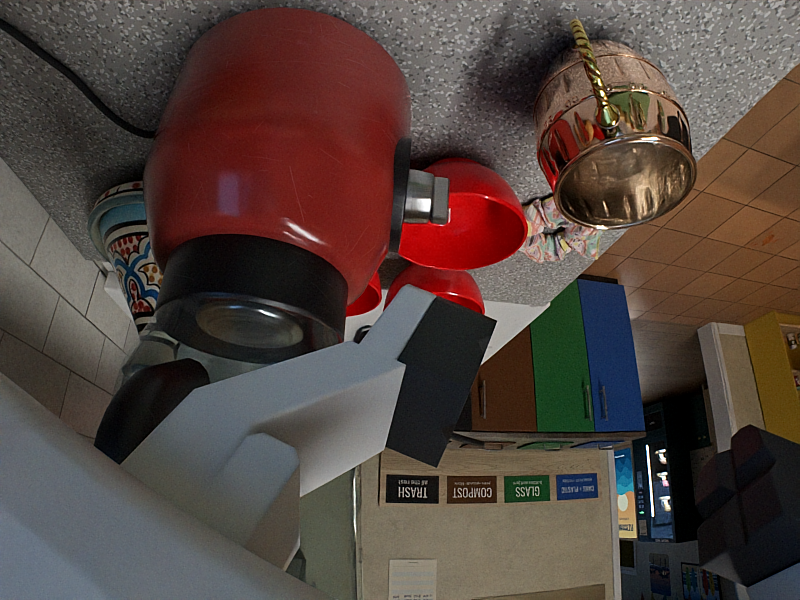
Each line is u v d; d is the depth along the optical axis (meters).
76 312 0.519
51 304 0.459
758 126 1.354
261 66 0.210
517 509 2.262
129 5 0.230
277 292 0.199
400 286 0.484
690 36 0.242
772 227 1.910
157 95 0.299
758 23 0.227
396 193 0.248
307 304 0.208
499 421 1.961
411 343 0.057
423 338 0.058
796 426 2.525
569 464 2.389
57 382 0.480
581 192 0.297
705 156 1.531
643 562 5.804
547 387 2.072
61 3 0.225
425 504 2.167
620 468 5.914
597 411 2.071
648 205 0.272
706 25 0.233
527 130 0.336
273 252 0.205
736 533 0.052
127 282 0.383
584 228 0.421
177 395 0.126
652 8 0.229
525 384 2.056
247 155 0.197
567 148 0.231
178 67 0.278
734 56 0.250
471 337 0.060
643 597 5.558
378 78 0.247
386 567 2.028
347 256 0.228
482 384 1.977
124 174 0.380
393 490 2.164
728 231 1.977
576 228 0.428
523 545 2.187
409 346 0.056
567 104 0.229
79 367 0.535
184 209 0.199
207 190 0.196
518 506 2.270
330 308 0.221
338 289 0.232
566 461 2.393
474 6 0.242
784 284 2.456
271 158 0.199
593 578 2.167
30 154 0.345
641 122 0.208
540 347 2.149
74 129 0.322
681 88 0.281
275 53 0.215
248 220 0.198
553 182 0.252
